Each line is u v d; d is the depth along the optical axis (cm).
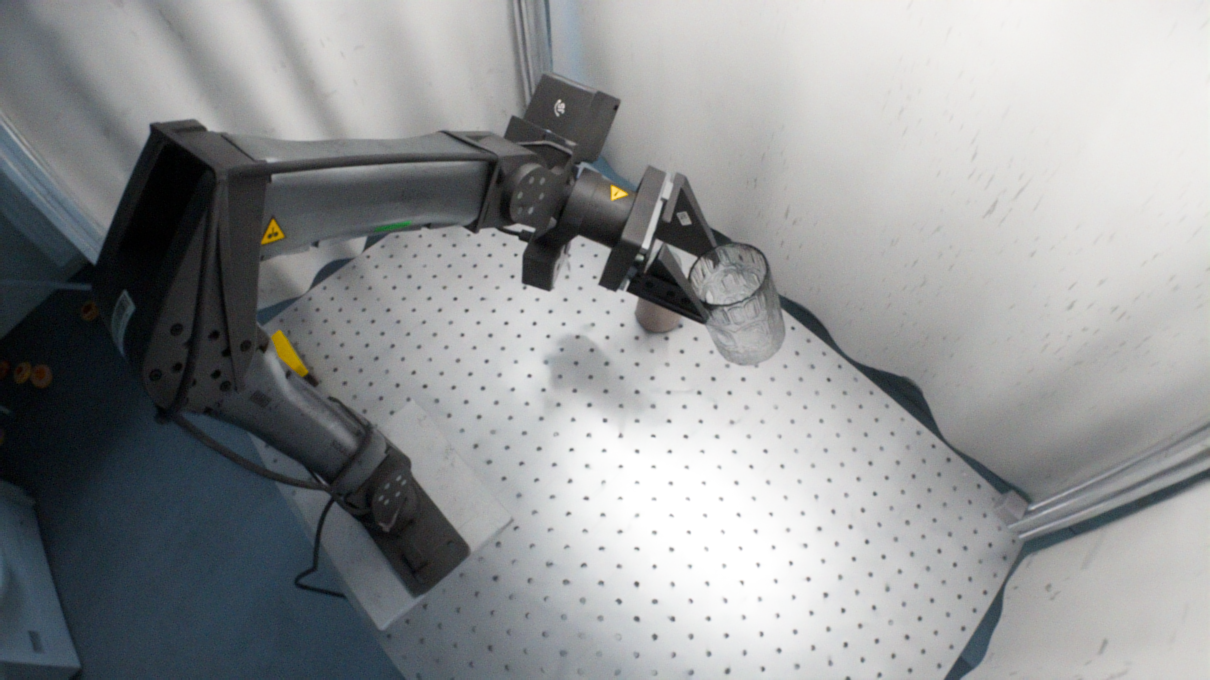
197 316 18.7
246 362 25.0
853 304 61.3
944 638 49.3
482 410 63.6
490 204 38.4
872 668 48.4
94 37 34.1
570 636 51.1
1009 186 39.5
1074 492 46.1
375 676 112.5
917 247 49.3
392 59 61.2
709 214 75.6
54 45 31.7
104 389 149.4
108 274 21.5
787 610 52.0
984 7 31.0
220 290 21.7
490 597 53.0
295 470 59.4
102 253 21.9
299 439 33.8
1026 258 41.9
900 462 59.8
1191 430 32.1
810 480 59.1
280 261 65.9
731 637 50.9
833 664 48.9
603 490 58.9
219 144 22.4
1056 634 38.9
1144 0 23.0
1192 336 31.5
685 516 57.4
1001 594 79.7
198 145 21.5
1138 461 37.9
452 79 68.4
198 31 41.3
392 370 66.2
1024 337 45.0
